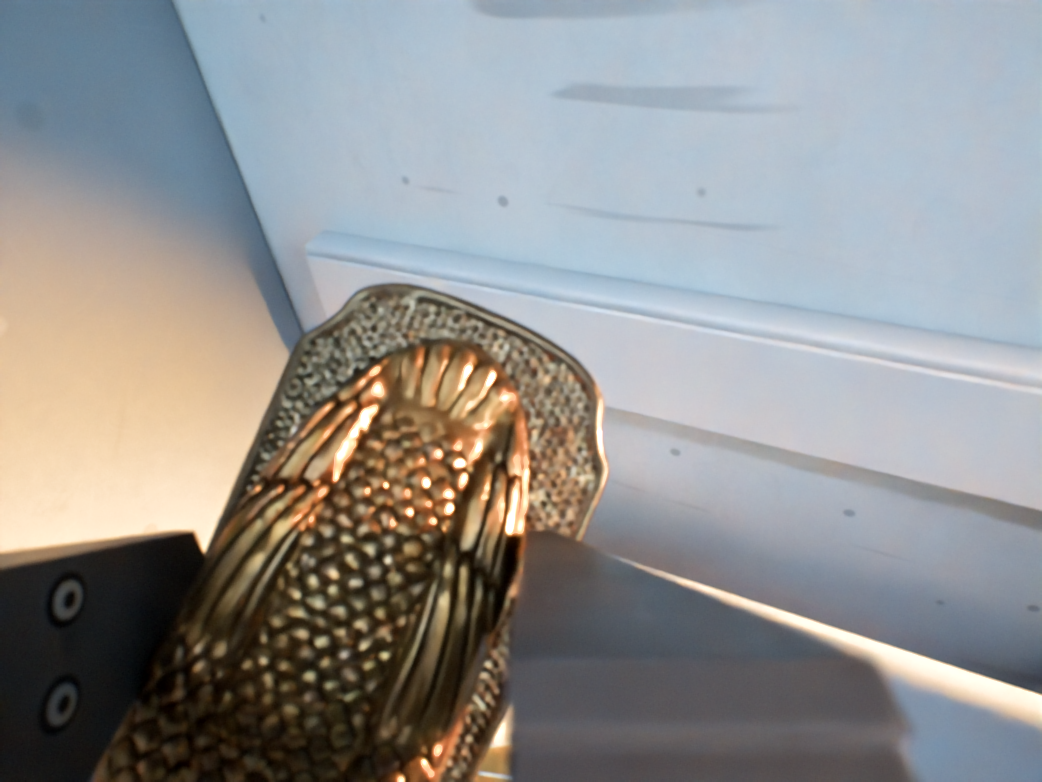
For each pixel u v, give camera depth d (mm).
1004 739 265
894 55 182
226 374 341
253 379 359
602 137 234
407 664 115
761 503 320
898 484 277
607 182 244
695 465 322
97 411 282
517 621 55
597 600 63
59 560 96
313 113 281
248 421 363
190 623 114
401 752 111
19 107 230
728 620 55
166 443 317
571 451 140
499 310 282
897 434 238
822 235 223
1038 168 185
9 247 237
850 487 289
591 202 252
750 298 250
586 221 259
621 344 266
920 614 323
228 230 322
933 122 189
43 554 98
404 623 117
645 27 204
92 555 103
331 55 259
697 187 231
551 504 140
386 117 267
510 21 221
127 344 287
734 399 259
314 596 117
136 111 268
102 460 289
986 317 218
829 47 188
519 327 139
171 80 278
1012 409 213
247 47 273
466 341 140
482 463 125
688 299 253
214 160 306
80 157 252
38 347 254
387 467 122
